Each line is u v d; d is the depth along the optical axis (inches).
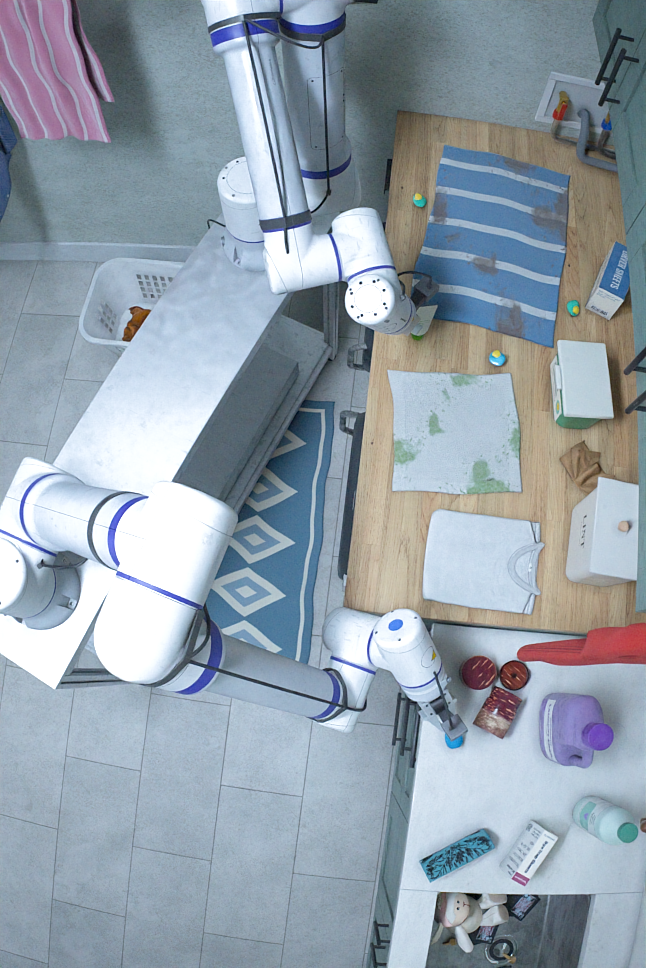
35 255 112.51
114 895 87.78
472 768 59.23
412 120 73.13
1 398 107.44
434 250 68.14
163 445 65.91
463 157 71.47
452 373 64.54
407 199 70.03
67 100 60.98
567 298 66.94
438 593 58.98
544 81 65.32
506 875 56.51
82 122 64.89
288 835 90.44
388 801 91.62
